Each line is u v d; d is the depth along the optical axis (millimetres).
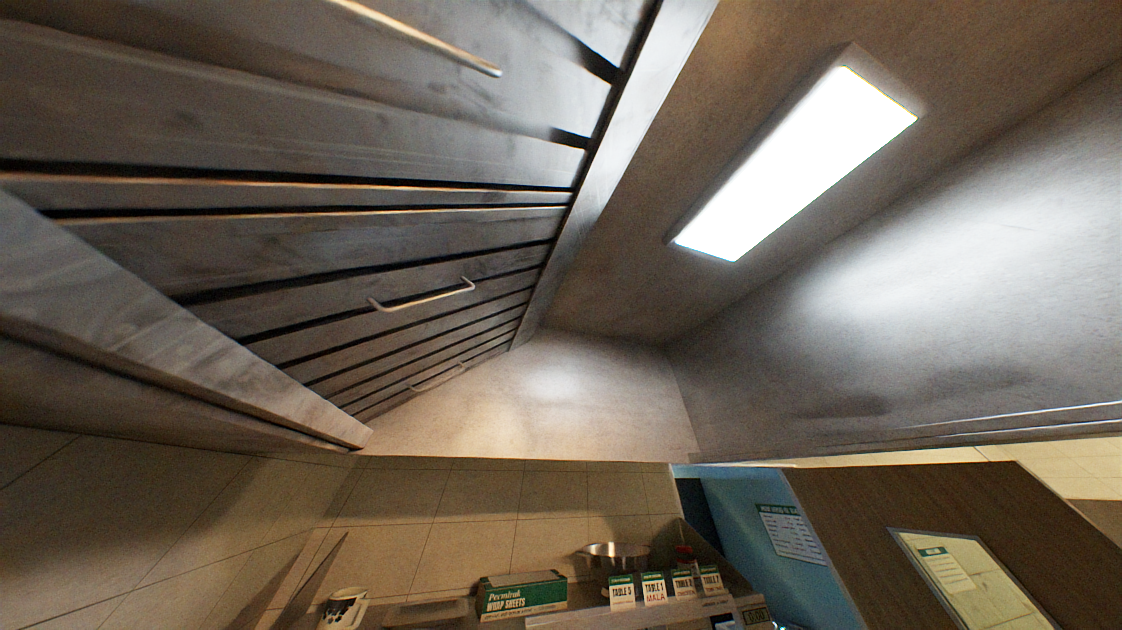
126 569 323
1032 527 911
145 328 125
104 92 92
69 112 91
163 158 111
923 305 395
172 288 147
